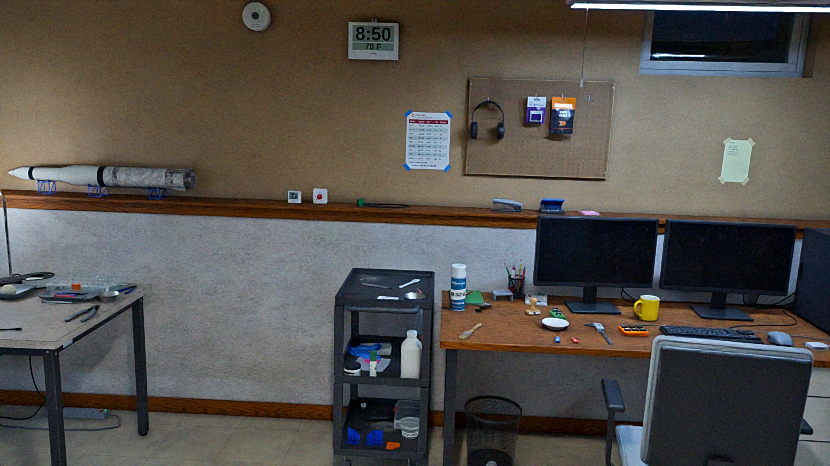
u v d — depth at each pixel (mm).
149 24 3190
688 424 1920
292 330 3288
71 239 3261
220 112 3252
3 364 3408
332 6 3128
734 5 2200
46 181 3299
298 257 3215
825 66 3060
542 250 2877
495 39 3115
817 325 2758
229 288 3264
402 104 3196
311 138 3252
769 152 3145
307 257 3212
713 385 1874
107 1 3181
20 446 3041
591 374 3246
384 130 3225
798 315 2917
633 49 3090
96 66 3243
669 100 3125
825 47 3044
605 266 2901
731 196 3194
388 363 2908
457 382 3292
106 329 3341
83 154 3330
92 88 3264
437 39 3130
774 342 2544
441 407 3322
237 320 3294
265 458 2991
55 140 3324
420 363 2722
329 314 3262
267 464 2942
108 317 2773
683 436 1933
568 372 3251
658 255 3116
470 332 2546
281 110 3234
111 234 3245
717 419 1899
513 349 2458
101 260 3273
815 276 2781
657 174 3193
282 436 3190
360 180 3278
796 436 1867
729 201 3199
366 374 2787
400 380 2698
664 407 1921
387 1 3110
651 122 3148
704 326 2740
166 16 3179
